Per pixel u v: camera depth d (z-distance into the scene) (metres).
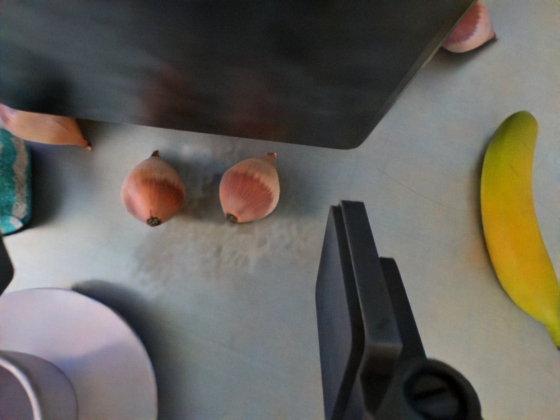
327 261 0.091
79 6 0.118
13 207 0.264
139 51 0.142
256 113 0.191
